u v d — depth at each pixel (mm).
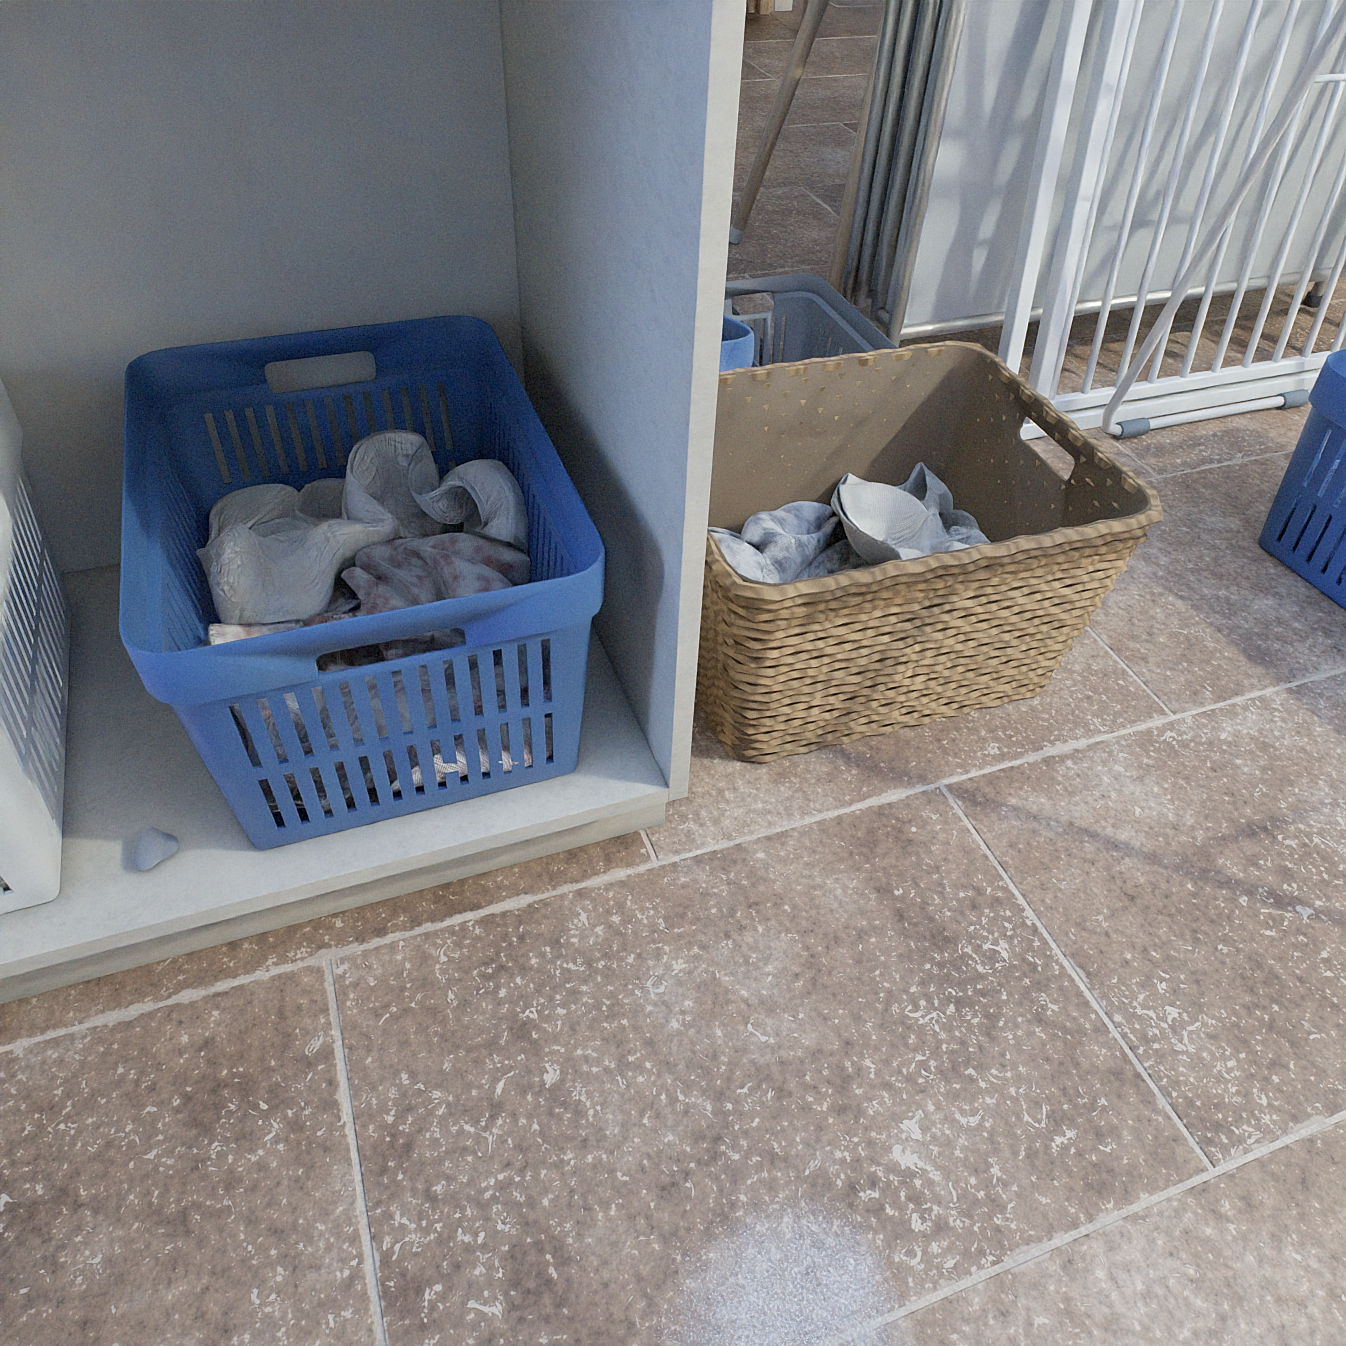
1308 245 1664
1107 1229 755
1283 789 1074
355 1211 742
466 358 1016
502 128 924
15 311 884
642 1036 847
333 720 736
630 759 908
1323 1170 793
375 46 848
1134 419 1572
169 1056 817
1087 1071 842
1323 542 1290
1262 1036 872
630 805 882
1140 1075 842
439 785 872
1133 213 1502
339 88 859
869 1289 720
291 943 894
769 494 1240
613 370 773
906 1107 814
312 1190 750
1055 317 1445
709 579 936
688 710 825
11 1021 832
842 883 965
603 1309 704
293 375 1006
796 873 970
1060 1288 726
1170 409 1625
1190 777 1080
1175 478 1501
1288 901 972
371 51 850
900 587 918
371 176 912
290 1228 732
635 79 601
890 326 1476
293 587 887
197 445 968
